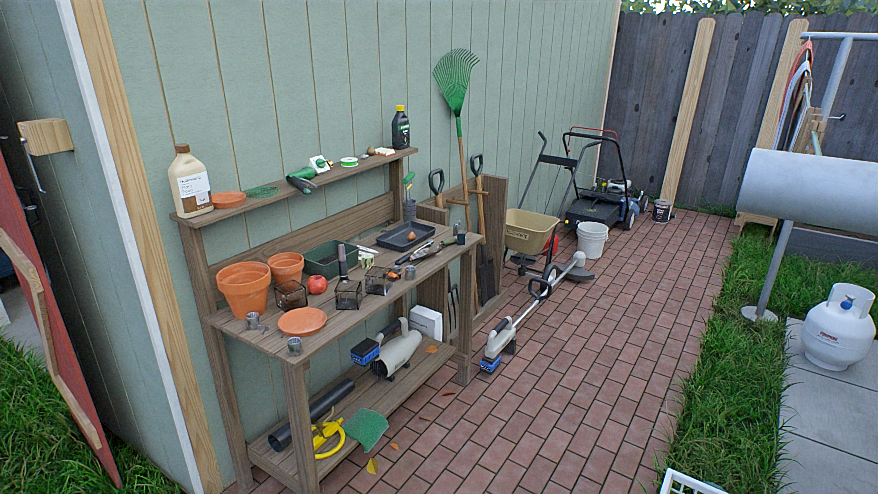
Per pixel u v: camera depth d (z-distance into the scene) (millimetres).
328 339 1590
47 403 2452
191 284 1729
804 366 2852
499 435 2368
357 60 2130
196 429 1892
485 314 3244
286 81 1855
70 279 1944
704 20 4538
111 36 1350
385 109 2356
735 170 4833
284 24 1789
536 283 3711
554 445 2314
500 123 3369
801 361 2893
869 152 4235
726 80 4621
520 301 3476
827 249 3921
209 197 1578
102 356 2057
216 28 1586
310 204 2103
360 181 2331
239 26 1649
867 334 2667
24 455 2198
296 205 2040
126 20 1371
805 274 3678
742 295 3475
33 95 1538
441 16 2544
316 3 1883
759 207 281
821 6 6198
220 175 1721
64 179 1632
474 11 2784
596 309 3389
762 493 2051
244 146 1773
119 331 1842
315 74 1960
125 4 1360
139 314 1678
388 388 2331
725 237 4514
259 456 1987
